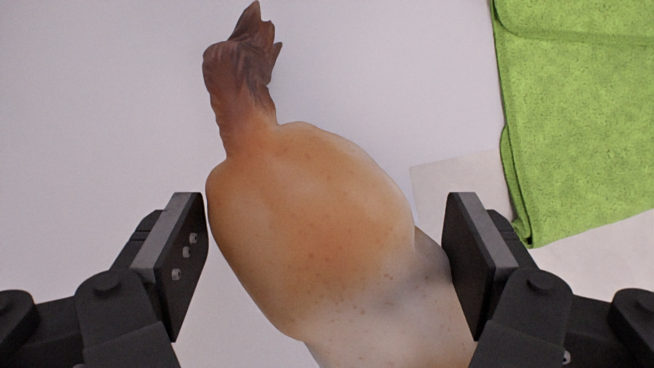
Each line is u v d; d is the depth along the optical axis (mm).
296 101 235
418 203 240
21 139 232
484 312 107
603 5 227
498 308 88
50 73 231
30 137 233
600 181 231
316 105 236
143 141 234
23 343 86
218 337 241
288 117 236
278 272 113
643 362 82
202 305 239
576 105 235
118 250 237
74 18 230
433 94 237
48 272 236
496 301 101
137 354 71
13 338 83
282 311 116
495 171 240
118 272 97
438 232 241
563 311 87
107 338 81
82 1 230
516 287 93
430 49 236
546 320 85
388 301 115
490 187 240
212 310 240
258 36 190
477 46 237
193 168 236
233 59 137
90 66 232
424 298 120
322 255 111
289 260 112
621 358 88
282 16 233
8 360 82
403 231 115
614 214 230
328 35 234
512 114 234
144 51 232
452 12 235
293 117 236
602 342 88
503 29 234
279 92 235
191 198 126
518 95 235
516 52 235
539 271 98
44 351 88
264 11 233
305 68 235
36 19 230
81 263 236
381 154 238
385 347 118
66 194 234
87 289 92
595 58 236
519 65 235
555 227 229
